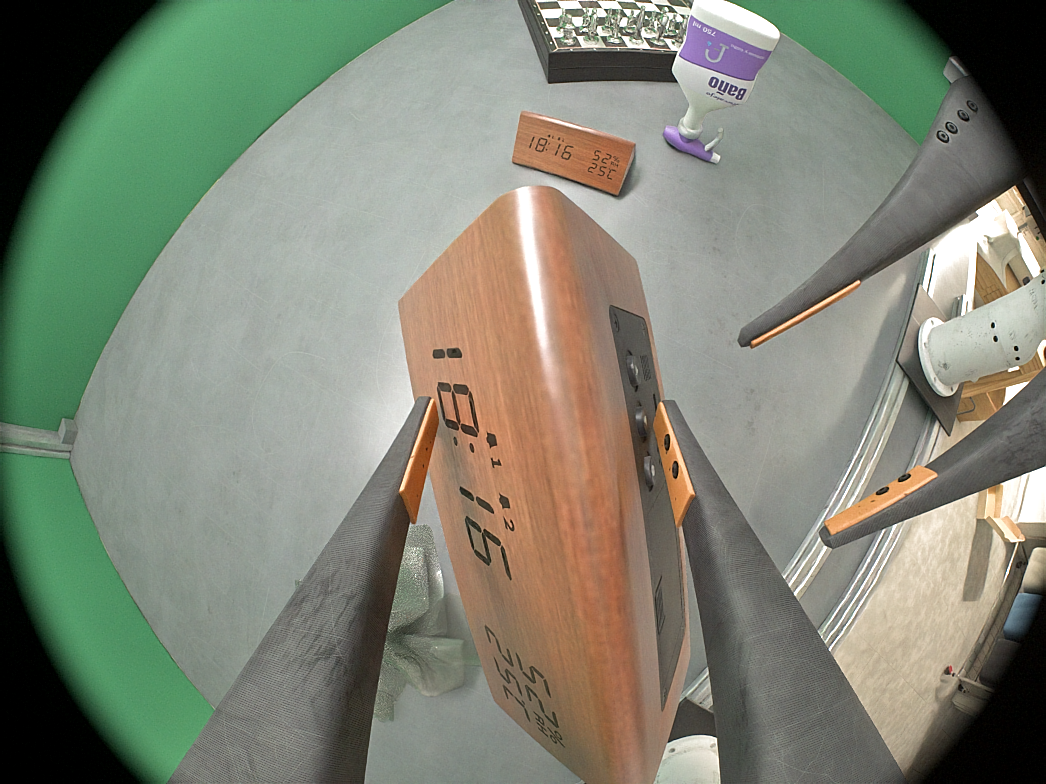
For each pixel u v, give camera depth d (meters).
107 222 0.363
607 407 0.071
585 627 0.070
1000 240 0.620
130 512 0.439
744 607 0.054
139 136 0.322
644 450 0.094
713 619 0.060
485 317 0.079
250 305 0.483
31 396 0.336
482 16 0.575
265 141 0.535
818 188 0.500
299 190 0.511
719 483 0.077
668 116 0.519
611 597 0.068
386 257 0.486
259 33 0.364
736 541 0.065
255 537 0.435
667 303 0.470
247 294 0.486
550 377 0.067
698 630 0.411
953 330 0.355
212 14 0.266
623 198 0.494
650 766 0.074
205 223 0.512
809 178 0.503
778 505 0.431
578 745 0.081
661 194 0.495
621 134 0.512
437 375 0.105
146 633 0.389
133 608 0.401
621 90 0.529
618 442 0.074
